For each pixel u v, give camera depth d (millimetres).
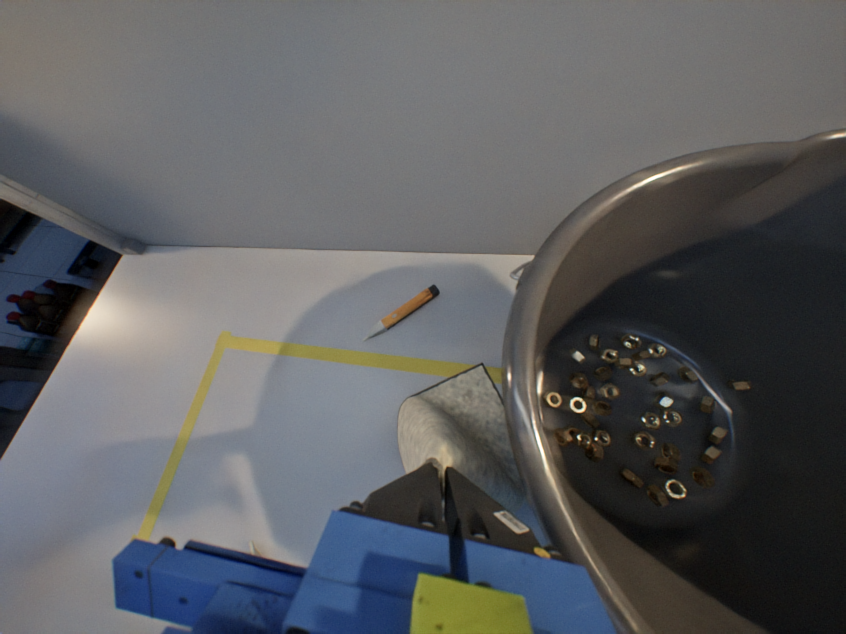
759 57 188
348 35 211
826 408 245
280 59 233
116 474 437
